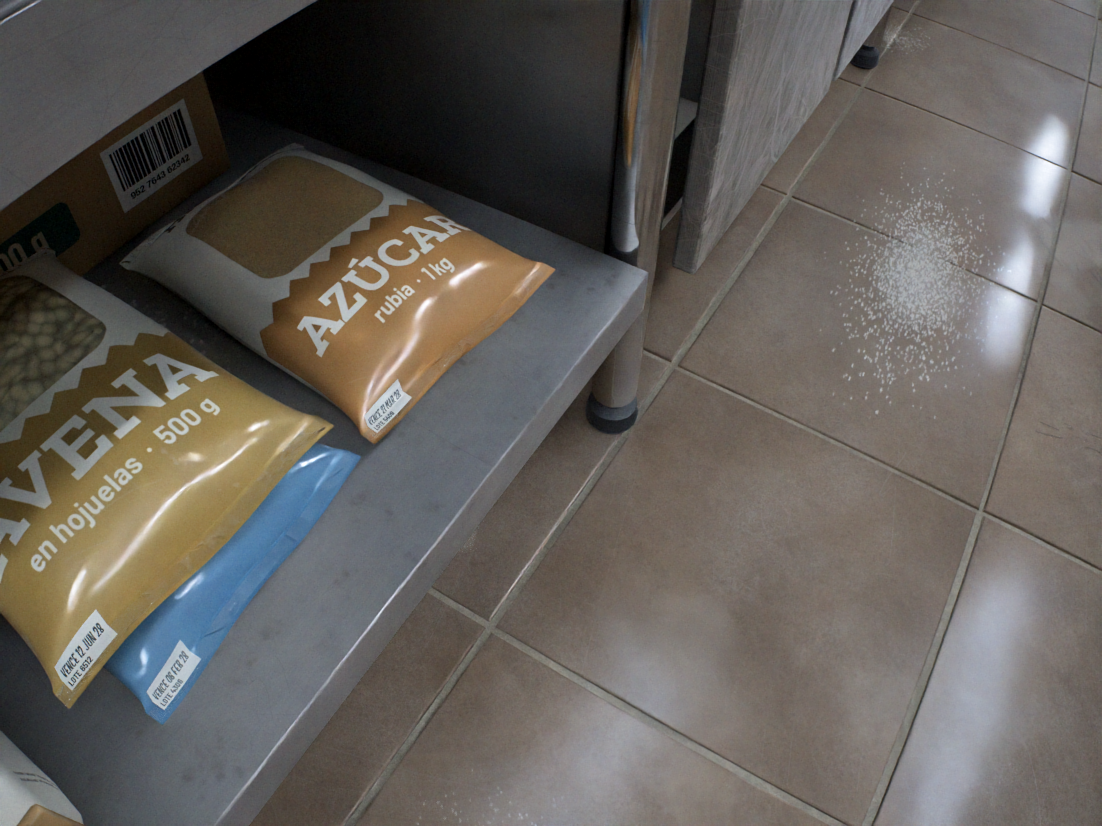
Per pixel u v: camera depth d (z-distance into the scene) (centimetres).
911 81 107.8
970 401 73.9
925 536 65.5
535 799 53.5
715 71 48.5
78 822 28.9
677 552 64.6
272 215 49.4
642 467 69.3
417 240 47.9
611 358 63.7
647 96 45.1
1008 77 110.6
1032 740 55.3
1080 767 54.0
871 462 69.8
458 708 57.2
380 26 57.3
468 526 45.6
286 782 53.8
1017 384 75.6
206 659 36.1
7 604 29.9
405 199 50.7
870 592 62.6
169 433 33.3
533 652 60.0
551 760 55.1
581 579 63.2
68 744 35.6
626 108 46.4
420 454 45.6
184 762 35.4
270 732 36.4
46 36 13.4
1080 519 66.4
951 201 91.6
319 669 38.3
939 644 60.2
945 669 58.8
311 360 44.5
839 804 53.2
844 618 61.3
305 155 53.9
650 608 61.8
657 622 61.1
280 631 39.4
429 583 44.2
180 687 35.2
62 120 14.6
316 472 41.4
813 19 60.0
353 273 46.1
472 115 59.1
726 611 61.7
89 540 30.6
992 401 74.0
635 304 54.9
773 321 79.3
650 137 47.4
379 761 54.9
